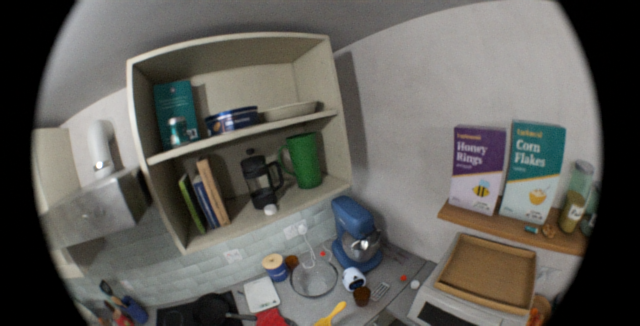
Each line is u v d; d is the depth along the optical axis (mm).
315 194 679
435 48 486
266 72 773
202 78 618
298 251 1016
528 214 231
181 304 556
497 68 317
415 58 573
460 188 440
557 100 141
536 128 198
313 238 1067
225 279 765
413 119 680
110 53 187
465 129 390
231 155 738
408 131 719
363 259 778
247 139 771
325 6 419
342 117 665
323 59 634
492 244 391
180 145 409
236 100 719
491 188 342
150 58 294
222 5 293
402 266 762
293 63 827
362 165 1041
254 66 737
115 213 190
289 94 853
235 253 786
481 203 375
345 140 686
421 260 754
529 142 225
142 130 338
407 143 741
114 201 191
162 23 240
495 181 328
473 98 434
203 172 480
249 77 734
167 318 420
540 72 175
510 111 323
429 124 622
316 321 551
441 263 463
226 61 576
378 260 823
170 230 373
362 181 1079
